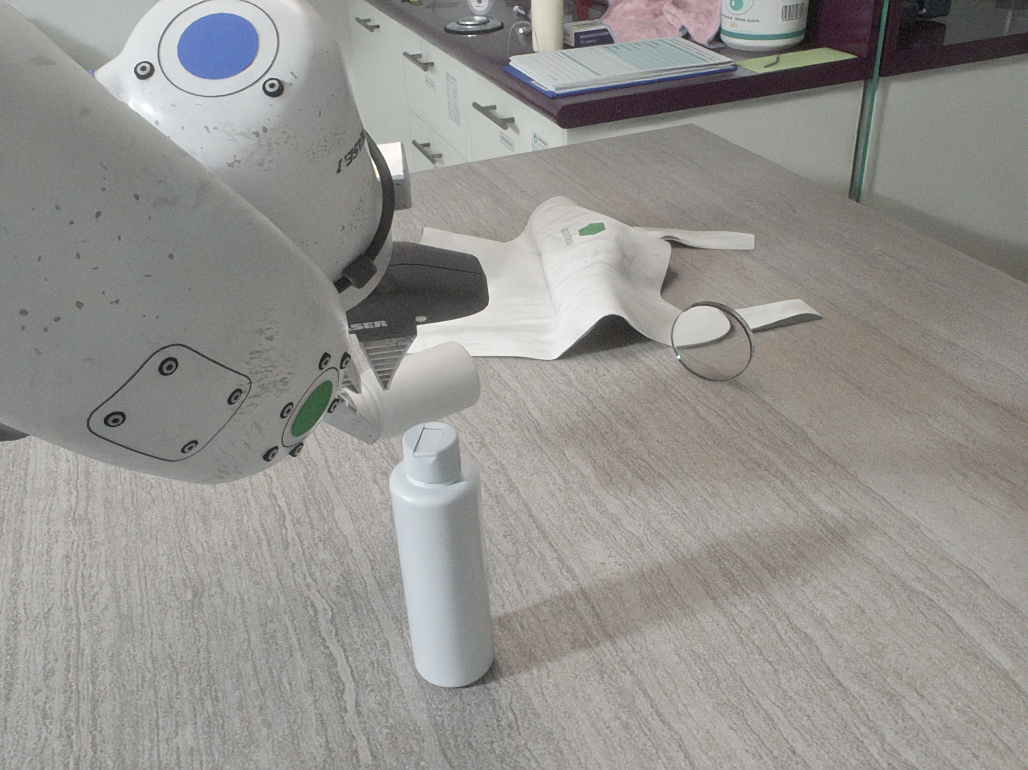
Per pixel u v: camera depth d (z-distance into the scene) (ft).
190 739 1.850
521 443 2.637
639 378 2.896
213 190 0.751
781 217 3.903
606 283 3.032
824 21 5.871
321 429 2.743
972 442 2.543
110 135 0.677
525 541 2.292
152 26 1.032
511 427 2.706
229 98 0.996
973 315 3.130
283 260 0.826
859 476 2.443
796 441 2.584
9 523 2.445
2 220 0.628
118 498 2.512
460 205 4.187
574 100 5.136
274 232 0.816
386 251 1.384
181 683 1.970
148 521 2.425
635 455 2.565
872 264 3.490
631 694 1.891
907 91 5.898
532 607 2.106
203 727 1.873
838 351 2.976
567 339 2.980
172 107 0.997
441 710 1.880
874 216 3.866
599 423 2.702
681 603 2.094
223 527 2.390
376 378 1.889
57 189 0.646
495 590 2.156
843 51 5.763
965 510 2.312
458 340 3.105
